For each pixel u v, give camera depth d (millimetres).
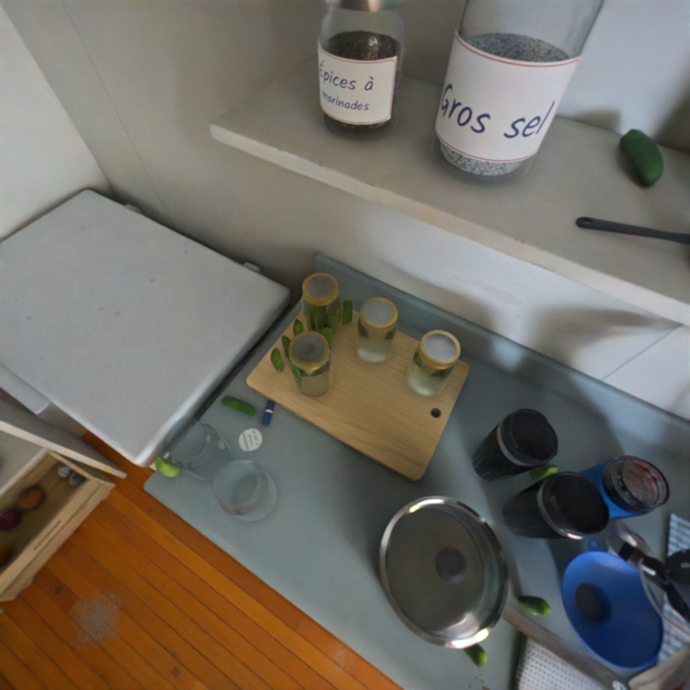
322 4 466
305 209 772
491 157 320
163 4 586
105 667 1155
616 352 626
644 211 332
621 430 727
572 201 338
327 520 633
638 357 610
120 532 1355
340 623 557
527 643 540
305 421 726
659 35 337
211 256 948
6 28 820
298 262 937
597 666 458
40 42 821
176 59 655
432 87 452
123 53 712
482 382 779
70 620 1216
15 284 887
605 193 345
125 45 694
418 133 395
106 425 705
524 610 570
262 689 1133
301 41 514
